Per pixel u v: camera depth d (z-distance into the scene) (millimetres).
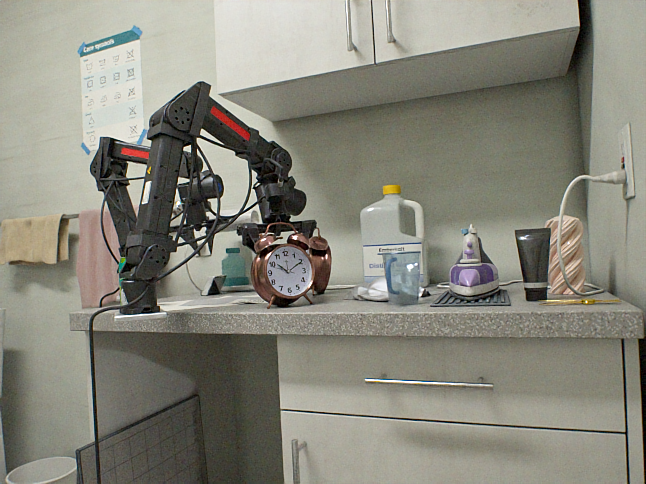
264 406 1563
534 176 1274
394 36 1097
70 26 1886
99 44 1828
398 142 1407
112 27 1806
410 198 1394
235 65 1249
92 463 1029
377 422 829
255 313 871
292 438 887
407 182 1397
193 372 1398
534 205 1274
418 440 803
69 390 1878
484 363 766
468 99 1336
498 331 721
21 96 1986
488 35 1022
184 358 1364
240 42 1244
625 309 667
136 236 863
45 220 1817
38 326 1941
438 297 933
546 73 1224
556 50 1077
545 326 697
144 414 1205
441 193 1362
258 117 1575
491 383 725
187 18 1680
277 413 1546
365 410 837
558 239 801
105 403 1092
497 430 758
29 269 1961
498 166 1307
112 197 1318
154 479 1190
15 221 1878
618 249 874
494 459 759
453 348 783
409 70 1165
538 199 1270
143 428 1179
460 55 1086
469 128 1335
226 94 1274
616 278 905
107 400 1098
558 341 727
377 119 1430
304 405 878
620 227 847
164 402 1276
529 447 740
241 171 1597
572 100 1241
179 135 908
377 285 1017
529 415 741
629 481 693
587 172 1171
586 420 712
